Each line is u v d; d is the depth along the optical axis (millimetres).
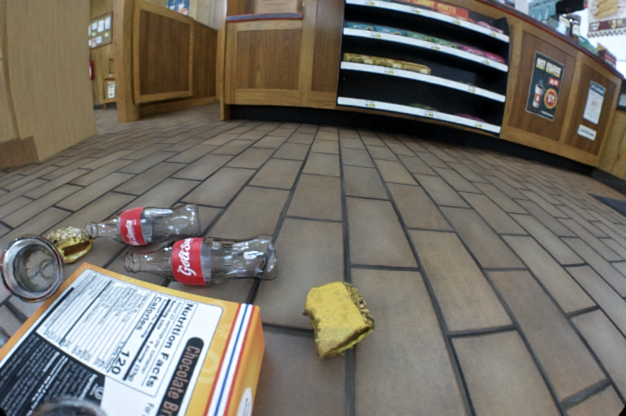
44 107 547
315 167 610
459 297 229
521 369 133
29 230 234
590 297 188
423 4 905
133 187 426
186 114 1620
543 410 91
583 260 266
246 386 109
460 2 867
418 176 614
